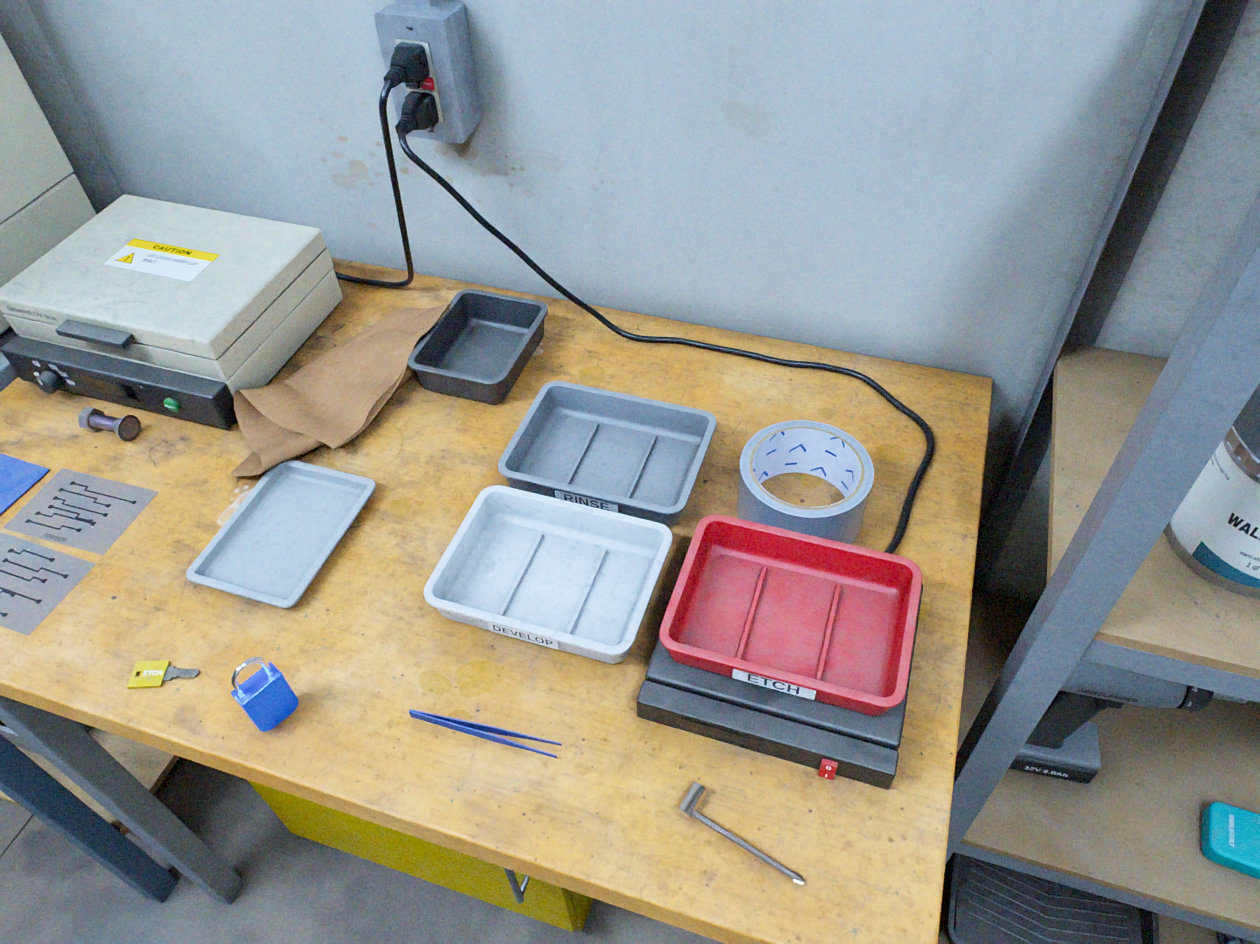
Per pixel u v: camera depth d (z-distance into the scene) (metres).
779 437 0.805
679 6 0.760
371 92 0.918
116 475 0.865
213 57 0.949
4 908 1.462
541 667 0.713
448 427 0.898
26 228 0.996
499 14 0.815
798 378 0.933
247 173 1.052
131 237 0.962
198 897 1.466
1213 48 0.660
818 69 0.761
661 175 0.882
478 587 0.763
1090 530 0.597
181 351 0.865
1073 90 0.711
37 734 1.010
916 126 0.770
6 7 0.987
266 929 1.430
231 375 0.884
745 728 0.646
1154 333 0.837
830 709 0.650
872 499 0.821
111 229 0.974
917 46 0.724
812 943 0.574
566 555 0.783
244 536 0.807
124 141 1.078
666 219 0.916
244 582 0.773
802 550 0.719
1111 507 0.563
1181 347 0.498
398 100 0.858
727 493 0.830
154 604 0.763
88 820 1.260
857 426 0.884
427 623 0.743
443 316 0.945
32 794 1.156
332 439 0.864
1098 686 0.861
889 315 0.915
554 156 0.904
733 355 0.960
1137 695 0.856
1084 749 0.978
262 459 0.831
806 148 0.815
